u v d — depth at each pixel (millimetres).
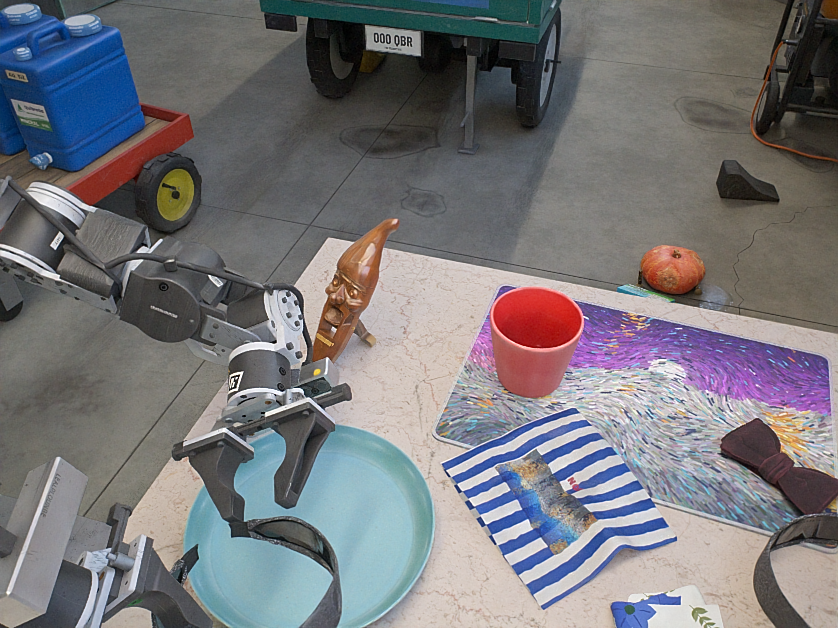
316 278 1040
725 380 880
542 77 2864
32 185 674
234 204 2582
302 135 2958
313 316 979
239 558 707
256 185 2676
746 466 785
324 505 750
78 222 685
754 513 743
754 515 741
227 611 661
